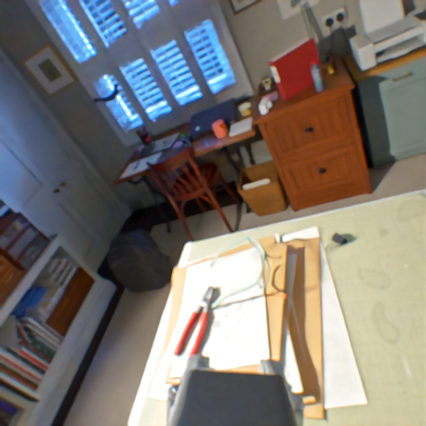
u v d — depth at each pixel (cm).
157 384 64.4
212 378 9.0
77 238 284.4
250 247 84.0
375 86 189.2
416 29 170.2
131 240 218.3
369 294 60.2
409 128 202.5
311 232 79.3
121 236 219.7
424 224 66.2
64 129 300.4
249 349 58.8
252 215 251.1
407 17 184.6
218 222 265.1
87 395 188.9
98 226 309.8
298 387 50.9
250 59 236.1
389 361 50.1
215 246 93.0
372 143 212.5
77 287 230.0
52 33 244.5
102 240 310.1
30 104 272.0
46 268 221.4
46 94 285.5
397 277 60.2
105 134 302.4
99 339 221.9
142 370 184.8
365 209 77.1
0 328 190.6
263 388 8.5
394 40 175.3
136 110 275.4
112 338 216.8
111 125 288.7
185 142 223.6
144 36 234.7
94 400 183.8
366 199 207.4
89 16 232.5
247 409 7.6
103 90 275.0
